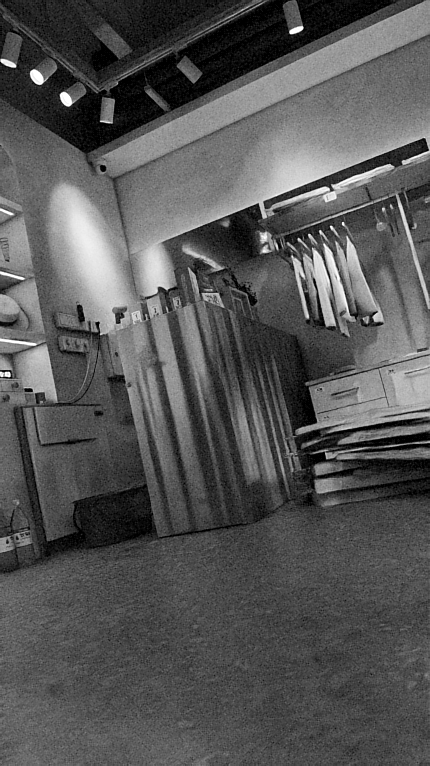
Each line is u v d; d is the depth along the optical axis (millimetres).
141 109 3993
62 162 3893
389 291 3643
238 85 3740
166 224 4331
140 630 1127
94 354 3653
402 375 3189
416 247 3582
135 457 3783
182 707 728
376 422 2129
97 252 4021
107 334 3722
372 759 519
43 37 3080
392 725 570
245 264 4056
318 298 3404
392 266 3640
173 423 2477
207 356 2421
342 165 3791
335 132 3817
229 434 2369
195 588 1388
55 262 3515
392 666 707
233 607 1145
